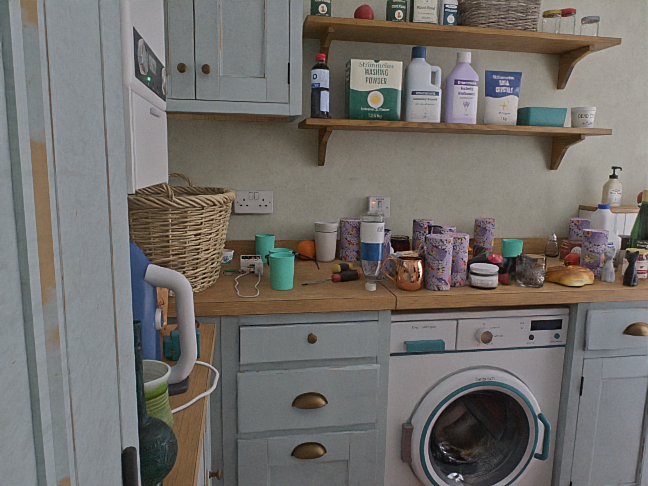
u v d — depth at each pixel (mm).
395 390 1499
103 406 232
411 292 1440
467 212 2055
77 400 195
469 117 1819
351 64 1716
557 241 2126
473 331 1509
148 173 894
